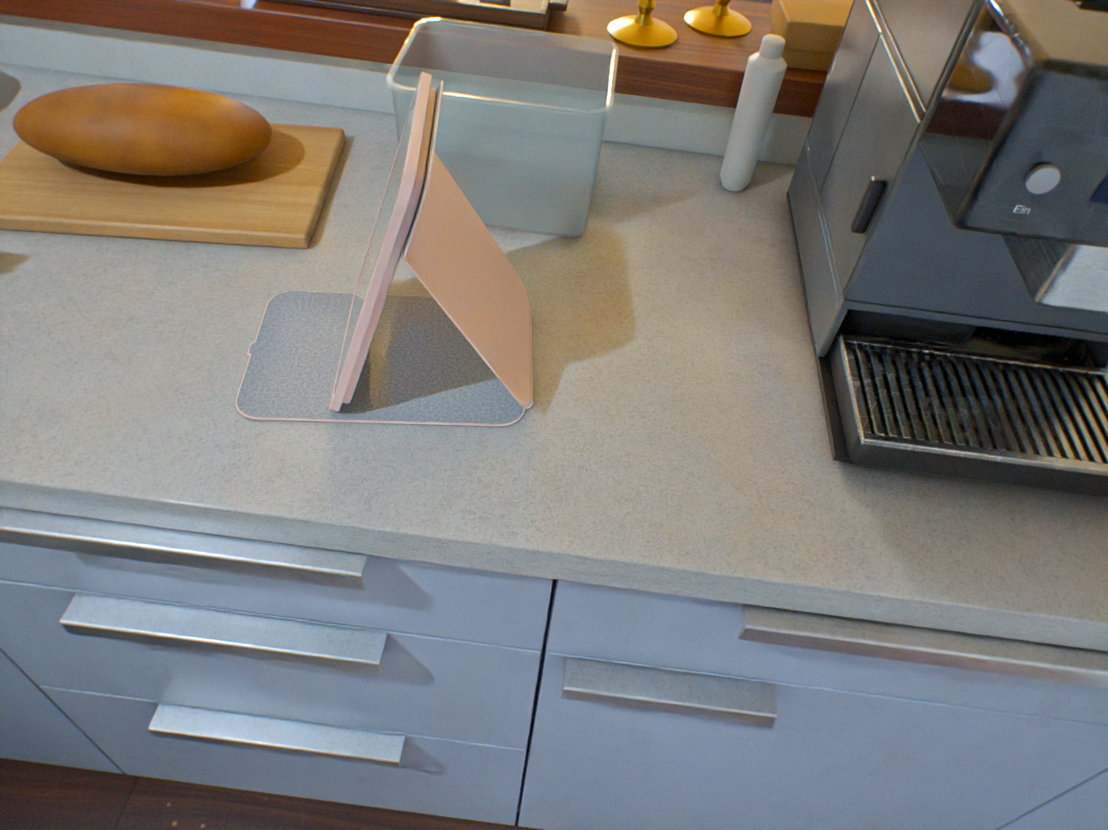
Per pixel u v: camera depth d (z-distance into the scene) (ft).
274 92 3.283
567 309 2.539
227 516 1.953
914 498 2.133
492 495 2.023
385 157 3.054
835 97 2.577
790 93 3.008
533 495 2.034
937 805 3.099
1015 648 2.010
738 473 2.141
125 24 3.066
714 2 3.407
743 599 2.001
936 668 2.272
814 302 2.515
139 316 2.353
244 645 2.388
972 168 1.582
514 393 2.093
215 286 2.471
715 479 2.120
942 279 2.160
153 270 2.497
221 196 2.694
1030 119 1.456
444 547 1.959
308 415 2.141
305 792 3.830
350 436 2.114
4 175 2.670
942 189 1.705
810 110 3.049
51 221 2.540
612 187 3.047
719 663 2.384
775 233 2.929
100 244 2.561
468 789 3.540
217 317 2.378
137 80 3.304
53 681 3.055
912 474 2.191
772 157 3.278
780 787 3.124
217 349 2.289
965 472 2.096
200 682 2.912
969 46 1.665
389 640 2.492
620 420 2.235
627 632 2.296
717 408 2.298
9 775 4.192
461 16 2.998
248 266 2.549
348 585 2.037
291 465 2.033
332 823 4.167
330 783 3.680
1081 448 2.084
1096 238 1.622
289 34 3.031
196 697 3.029
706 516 2.035
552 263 2.694
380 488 2.008
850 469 2.184
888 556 1.999
